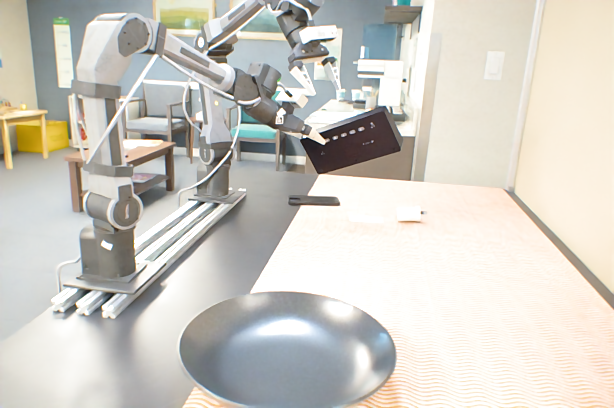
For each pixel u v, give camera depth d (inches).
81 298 33.34
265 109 42.02
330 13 212.21
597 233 41.12
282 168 221.49
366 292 35.81
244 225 48.99
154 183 164.58
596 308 35.01
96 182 32.60
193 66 35.77
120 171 31.83
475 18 80.64
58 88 241.64
